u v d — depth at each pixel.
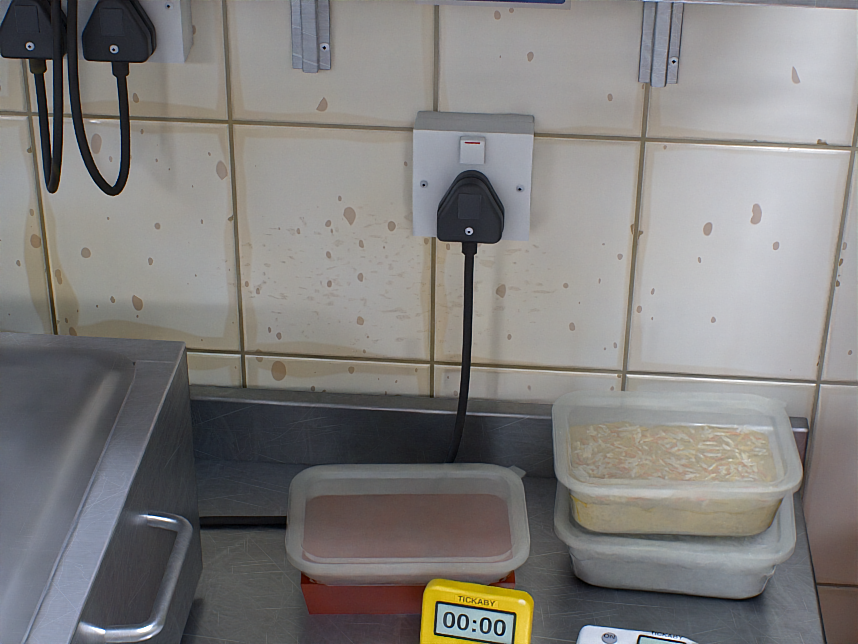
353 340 1.350
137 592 1.030
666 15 1.173
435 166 1.226
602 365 1.343
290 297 1.334
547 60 1.216
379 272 1.316
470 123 1.222
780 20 1.186
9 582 0.918
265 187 1.287
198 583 1.246
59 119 1.172
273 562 1.268
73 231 1.320
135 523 1.016
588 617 1.217
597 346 1.334
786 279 1.290
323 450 1.367
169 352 1.125
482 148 1.208
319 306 1.336
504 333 1.335
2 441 1.033
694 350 1.328
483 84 1.229
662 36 1.183
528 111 1.237
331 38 1.220
